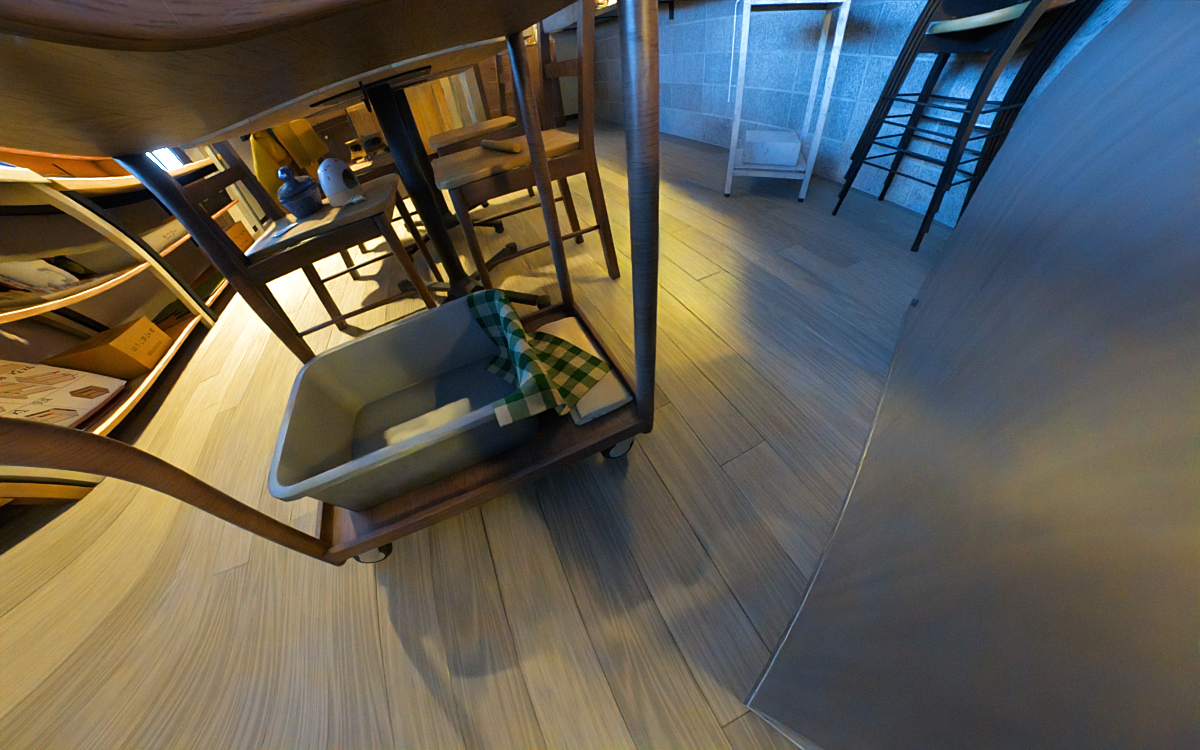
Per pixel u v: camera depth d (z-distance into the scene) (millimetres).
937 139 1072
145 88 150
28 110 174
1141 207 183
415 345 673
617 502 612
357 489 470
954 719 127
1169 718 92
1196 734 90
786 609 451
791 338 843
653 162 269
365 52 260
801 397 714
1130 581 106
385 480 484
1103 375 148
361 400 689
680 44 2086
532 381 477
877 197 1405
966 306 396
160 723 403
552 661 447
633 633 462
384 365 669
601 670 432
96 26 110
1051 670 110
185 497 272
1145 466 118
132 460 230
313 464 500
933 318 533
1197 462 109
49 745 417
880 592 259
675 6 1943
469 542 589
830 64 1012
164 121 216
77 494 741
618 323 973
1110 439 131
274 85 240
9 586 598
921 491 294
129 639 485
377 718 393
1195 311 134
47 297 843
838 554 414
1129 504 115
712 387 768
